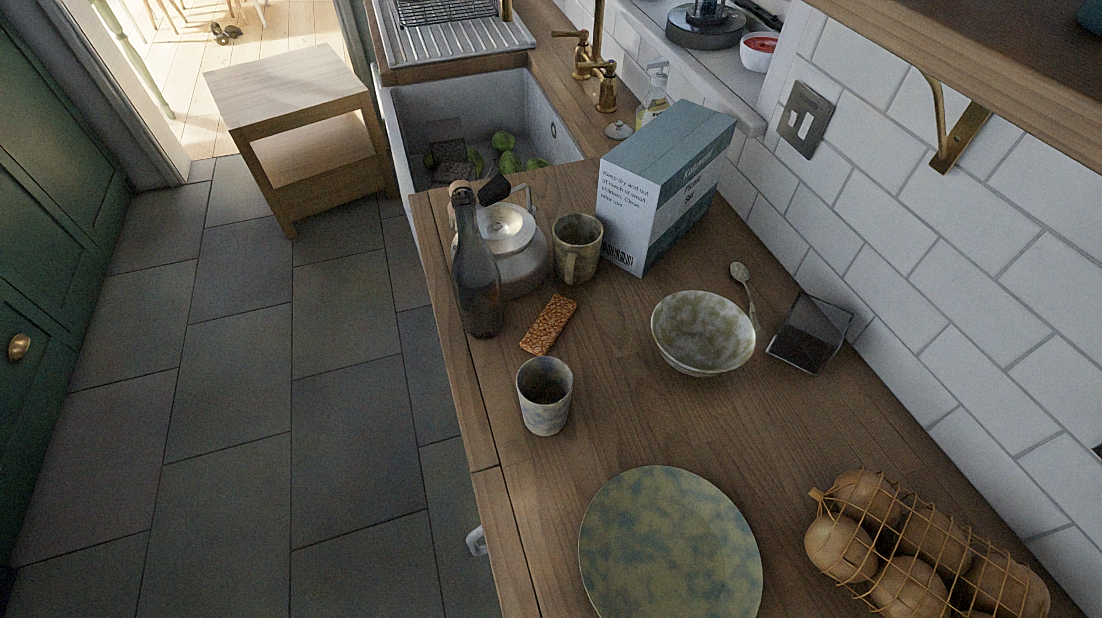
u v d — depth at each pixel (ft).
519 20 5.047
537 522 2.028
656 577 1.880
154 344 6.279
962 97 1.779
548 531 2.006
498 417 2.327
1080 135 0.901
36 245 5.766
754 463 2.177
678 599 1.833
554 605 1.841
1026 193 1.662
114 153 7.737
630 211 2.602
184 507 4.999
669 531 1.983
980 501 2.067
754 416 2.320
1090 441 1.656
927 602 1.652
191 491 5.100
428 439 5.439
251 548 4.751
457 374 2.478
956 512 2.040
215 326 6.454
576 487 2.117
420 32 4.949
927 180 1.973
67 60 6.717
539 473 2.157
